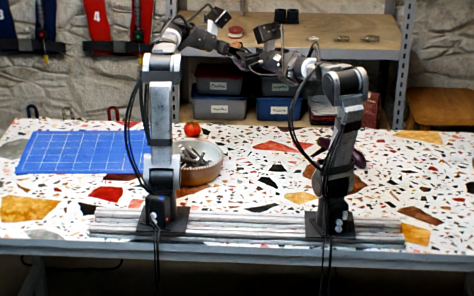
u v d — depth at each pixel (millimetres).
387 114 3597
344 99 1894
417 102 3305
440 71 3502
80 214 2212
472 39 3435
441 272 3350
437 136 2687
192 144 2497
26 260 3390
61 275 3298
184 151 2421
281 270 3349
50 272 3316
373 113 3241
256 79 3538
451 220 2208
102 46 3408
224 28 3189
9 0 3408
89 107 3617
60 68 3538
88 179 2391
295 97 1932
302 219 2145
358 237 2069
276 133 2692
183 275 3308
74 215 2207
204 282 3267
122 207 2248
